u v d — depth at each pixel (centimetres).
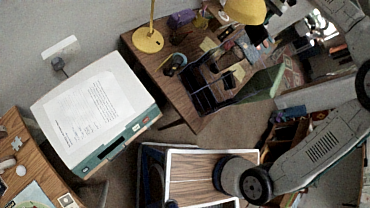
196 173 52.4
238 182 45.3
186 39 74.3
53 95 40.3
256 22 33.9
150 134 129.4
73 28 38.5
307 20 269.5
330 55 263.1
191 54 73.6
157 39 64.2
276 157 172.7
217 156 57.8
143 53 62.2
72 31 39.3
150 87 120.3
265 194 34.3
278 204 89.6
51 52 36.5
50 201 36.0
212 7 75.9
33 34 26.6
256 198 36.8
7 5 13.1
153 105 57.3
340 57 244.6
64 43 39.0
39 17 24.2
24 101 43.4
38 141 79.4
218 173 52.0
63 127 40.5
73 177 93.5
